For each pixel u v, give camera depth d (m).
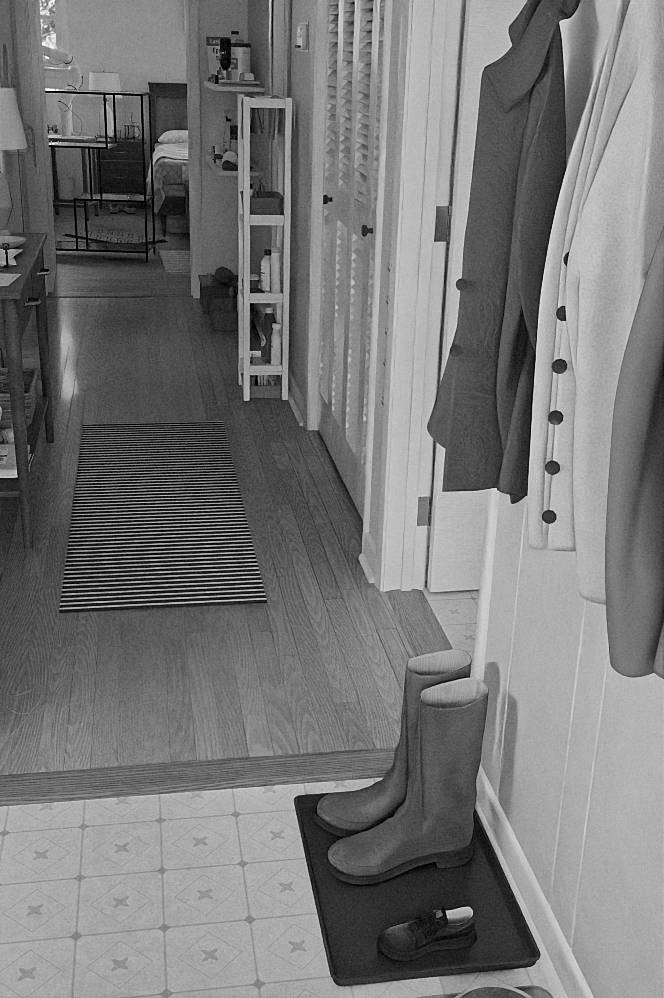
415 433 3.141
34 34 6.572
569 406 1.520
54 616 3.119
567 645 1.854
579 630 1.800
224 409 4.953
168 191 9.207
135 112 10.927
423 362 3.069
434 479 3.201
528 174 1.674
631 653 1.339
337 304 4.130
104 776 2.435
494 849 2.233
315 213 4.391
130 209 10.519
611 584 1.293
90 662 2.893
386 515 3.236
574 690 1.832
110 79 10.503
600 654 1.719
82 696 2.742
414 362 3.065
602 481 1.475
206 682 2.817
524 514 2.045
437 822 2.158
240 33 6.626
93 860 2.194
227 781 2.431
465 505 3.216
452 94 2.836
